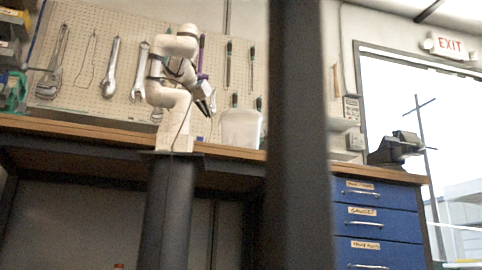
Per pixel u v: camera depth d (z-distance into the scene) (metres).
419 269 1.609
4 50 1.856
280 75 0.436
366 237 1.591
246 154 1.532
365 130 2.553
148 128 2.015
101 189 1.947
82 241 1.839
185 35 1.450
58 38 2.091
